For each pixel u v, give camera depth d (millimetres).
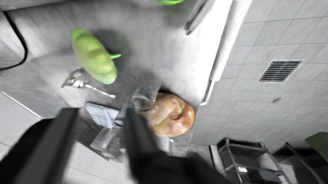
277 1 699
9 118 296
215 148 2314
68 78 250
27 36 253
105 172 727
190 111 293
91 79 319
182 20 176
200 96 287
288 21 756
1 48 275
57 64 300
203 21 172
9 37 265
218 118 1664
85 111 475
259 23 792
